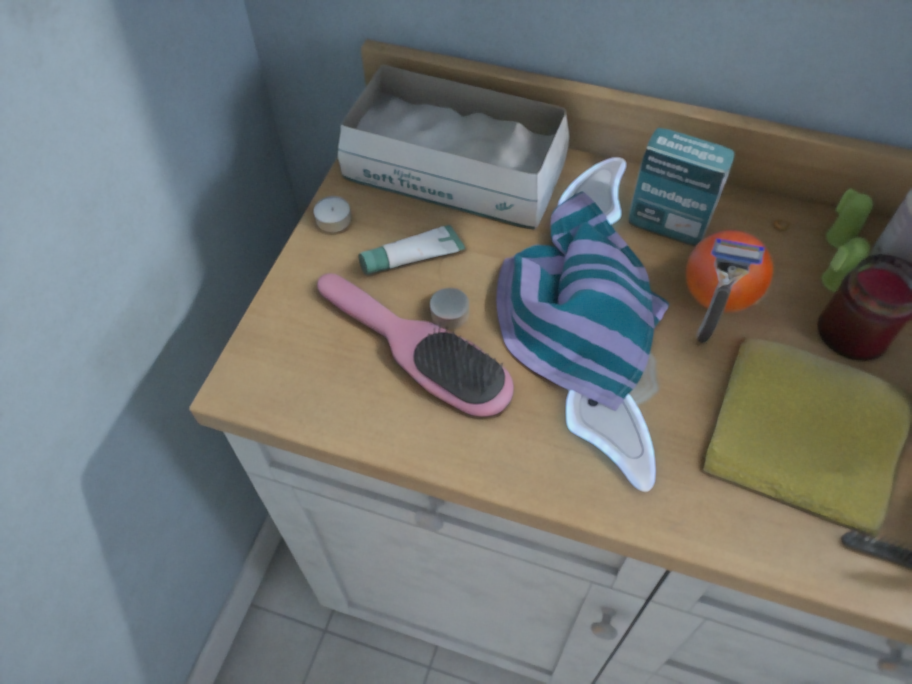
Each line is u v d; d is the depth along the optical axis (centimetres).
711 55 80.1
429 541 88.5
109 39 73.8
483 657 127.1
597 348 74.2
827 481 67.4
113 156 78.6
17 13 63.1
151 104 82.1
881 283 72.3
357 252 83.4
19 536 79.9
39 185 70.1
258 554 142.4
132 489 98.1
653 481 67.9
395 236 84.6
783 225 85.0
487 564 88.5
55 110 69.6
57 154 71.2
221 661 138.7
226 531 129.1
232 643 141.7
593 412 71.0
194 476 113.2
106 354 85.9
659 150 76.1
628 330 74.3
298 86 101.9
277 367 75.6
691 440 71.0
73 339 80.0
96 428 87.6
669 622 84.6
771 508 67.4
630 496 68.1
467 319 78.5
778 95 81.3
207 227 99.0
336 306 78.7
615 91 85.1
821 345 76.5
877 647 73.9
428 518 77.1
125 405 91.9
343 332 77.8
